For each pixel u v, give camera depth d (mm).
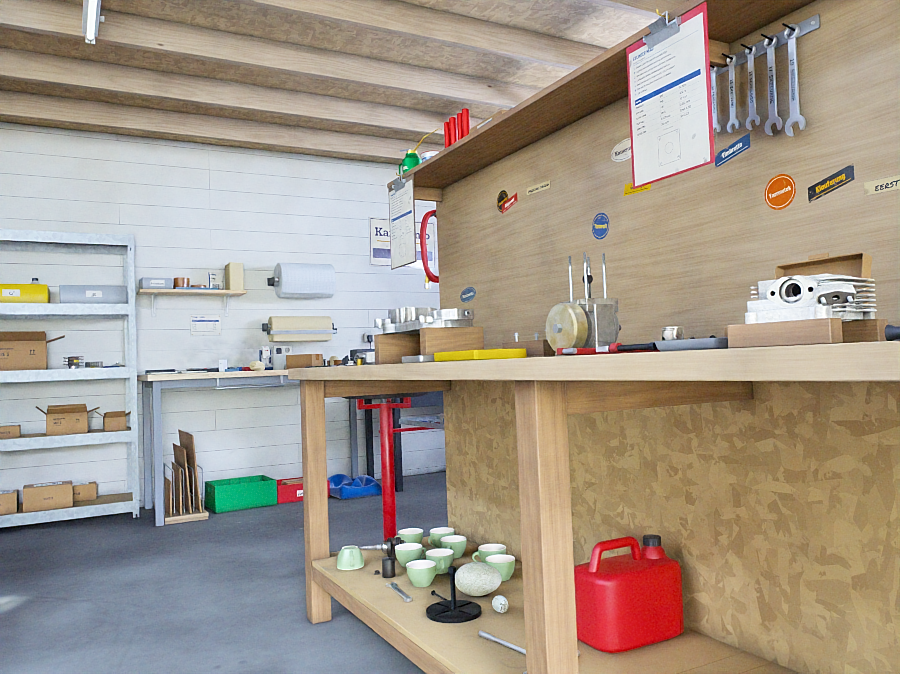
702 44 1418
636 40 1604
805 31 1465
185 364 5056
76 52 3667
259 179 5374
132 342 4901
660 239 1834
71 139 4790
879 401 1347
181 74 3979
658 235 1840
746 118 1599
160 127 4490
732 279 1639
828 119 1428
